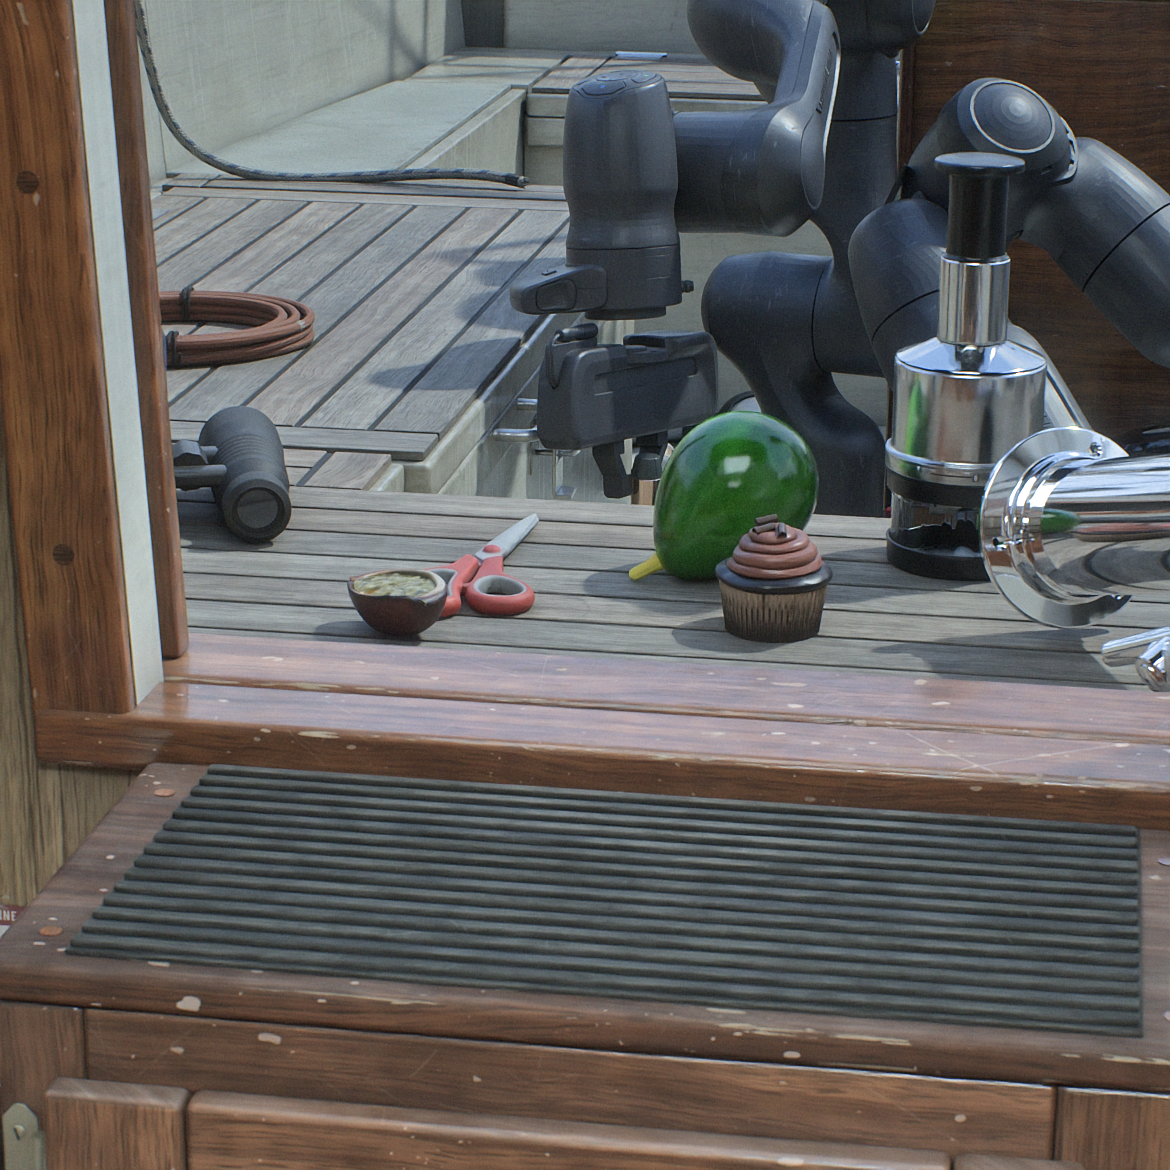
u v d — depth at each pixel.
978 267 1.837
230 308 2.541
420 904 1.201
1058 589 1.740
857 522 1.992
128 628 1.372
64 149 1.300
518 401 2.473
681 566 1.845
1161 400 3.095
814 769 1.322
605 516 1.999
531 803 1.309
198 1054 1.155
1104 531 1.655
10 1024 1.165
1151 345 2.599
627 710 1.389
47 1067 1.167
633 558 1.909
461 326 2.546
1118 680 1.694
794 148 2.385
